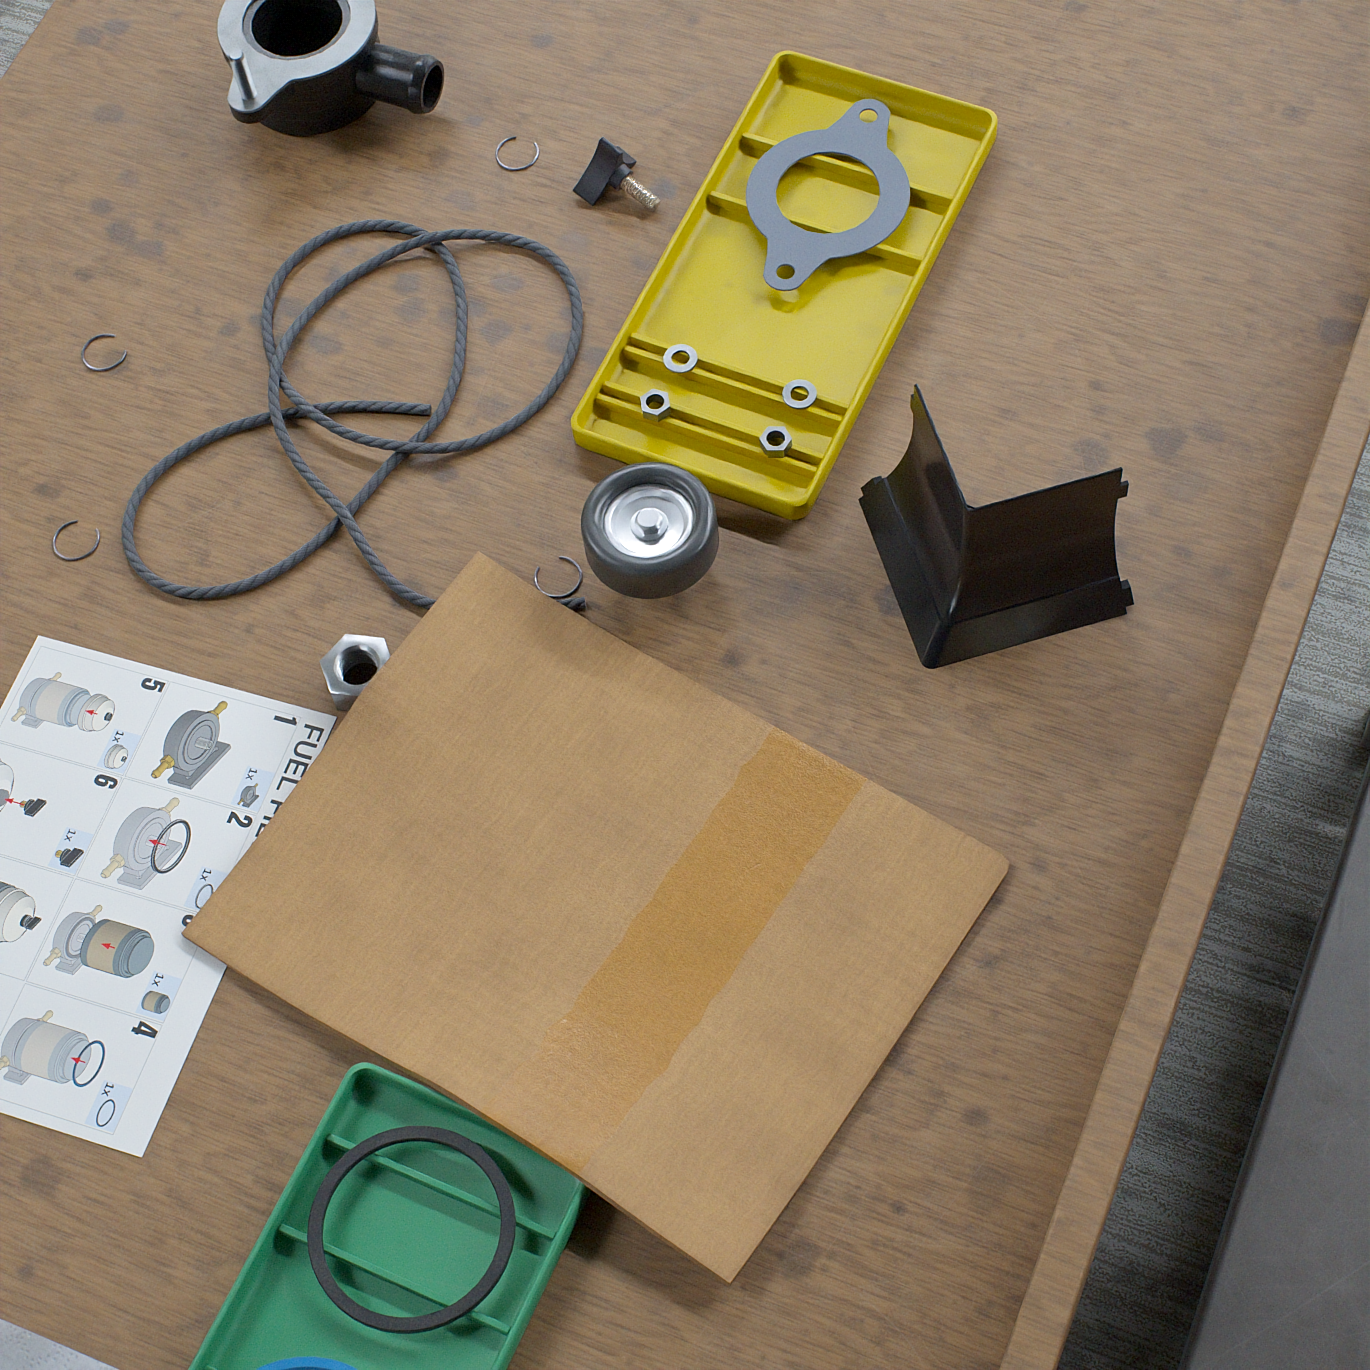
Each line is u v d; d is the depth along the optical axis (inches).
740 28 50.06
